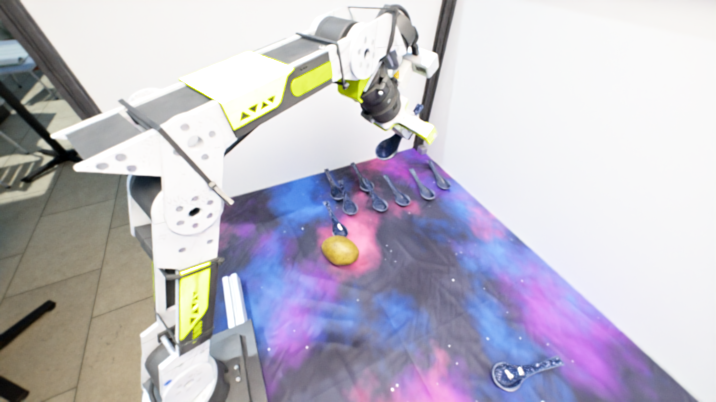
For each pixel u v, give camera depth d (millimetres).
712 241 407
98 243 1515
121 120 192
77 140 178
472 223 763
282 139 761
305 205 795
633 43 420
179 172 199
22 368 1079
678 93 393
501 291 617
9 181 1859
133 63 511
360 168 930
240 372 446
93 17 450
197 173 211
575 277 622
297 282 619
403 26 341
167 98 212
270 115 238
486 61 662
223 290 600
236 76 224
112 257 1454
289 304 581
